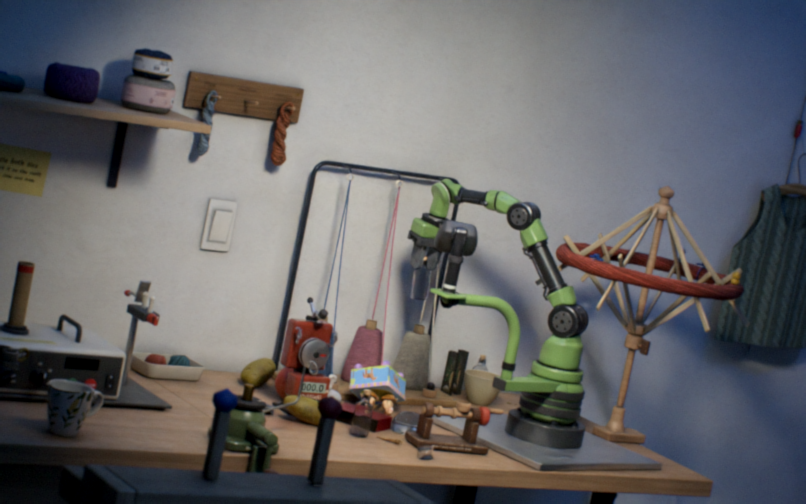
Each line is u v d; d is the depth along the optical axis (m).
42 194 4.767
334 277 5.189
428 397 5.160
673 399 5.802
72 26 4.719
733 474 5.967
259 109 4.971
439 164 5.270
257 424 4.351
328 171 5.119
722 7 5.604
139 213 4.895
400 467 4.520
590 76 5.441
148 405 4.538
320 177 5.111
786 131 5.801
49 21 4.690
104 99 4.768
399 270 5.277
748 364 5.909
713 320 5.813
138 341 4.962
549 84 5.383
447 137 5.266
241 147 4.989
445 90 5.234
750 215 5.800
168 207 4.928
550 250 5.493
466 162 5.309
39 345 4.399
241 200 5.019
